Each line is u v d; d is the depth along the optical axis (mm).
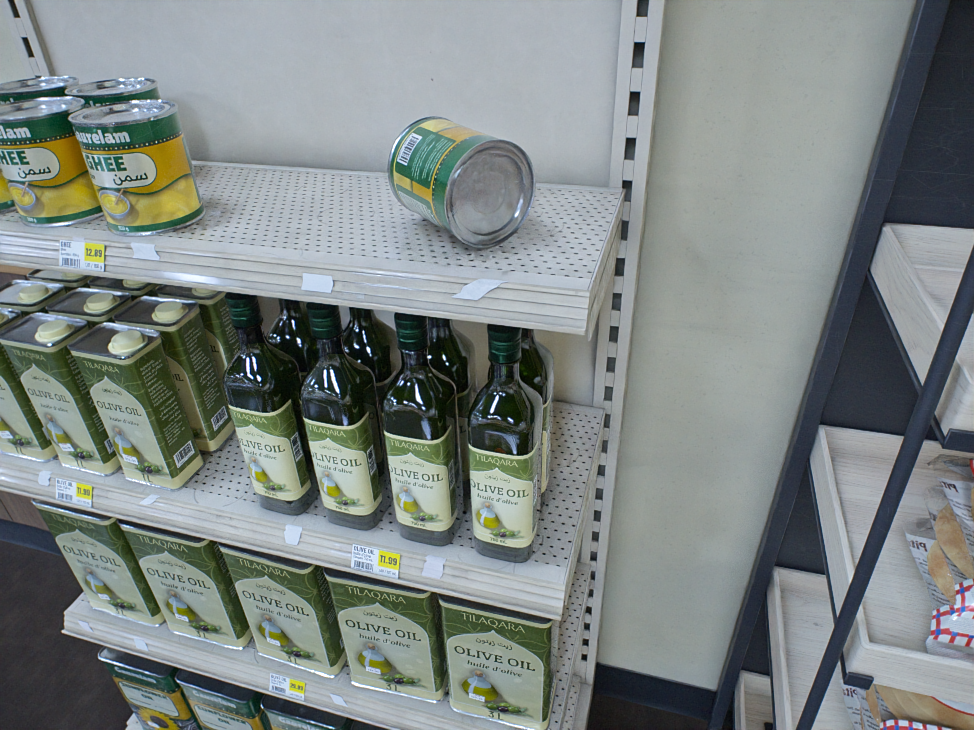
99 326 801
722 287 904
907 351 646
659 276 921
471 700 928
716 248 877
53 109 729
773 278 877
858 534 843
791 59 738
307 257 648
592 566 1171
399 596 843
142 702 1200
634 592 1284
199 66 876
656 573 1239
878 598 761
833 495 834
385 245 668
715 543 1158
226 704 1098
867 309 851
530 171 646
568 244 658
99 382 778
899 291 690
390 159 679
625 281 861
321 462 739
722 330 938
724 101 780
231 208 772
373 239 682
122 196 682
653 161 840
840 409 938
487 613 806
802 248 846
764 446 1022
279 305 1061
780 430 999
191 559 936
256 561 889
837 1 698
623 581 1276
